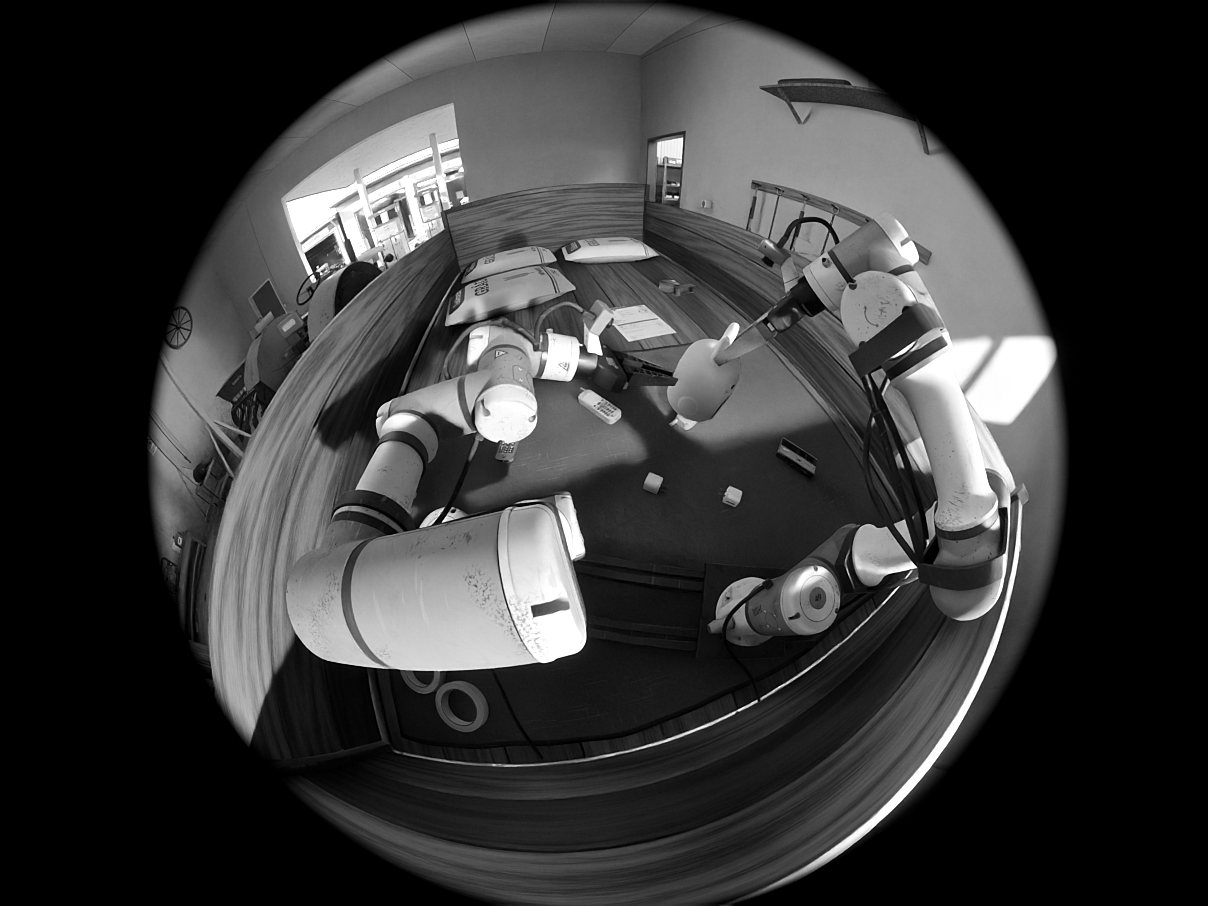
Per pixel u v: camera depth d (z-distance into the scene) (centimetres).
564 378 35.1
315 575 7.7
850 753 8.9
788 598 25.0
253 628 11.0
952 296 46.8
